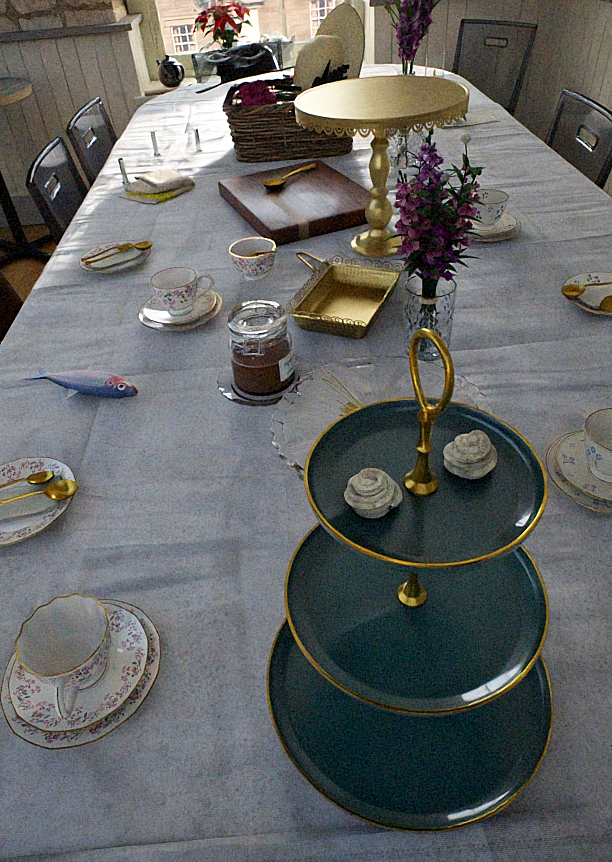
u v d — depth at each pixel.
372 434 0.460
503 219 1.365
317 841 0.503
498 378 0.960
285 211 1.441
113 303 1.246
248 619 0.670
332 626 0.487
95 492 0.837
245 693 0.606
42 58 3.153
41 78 3.210
